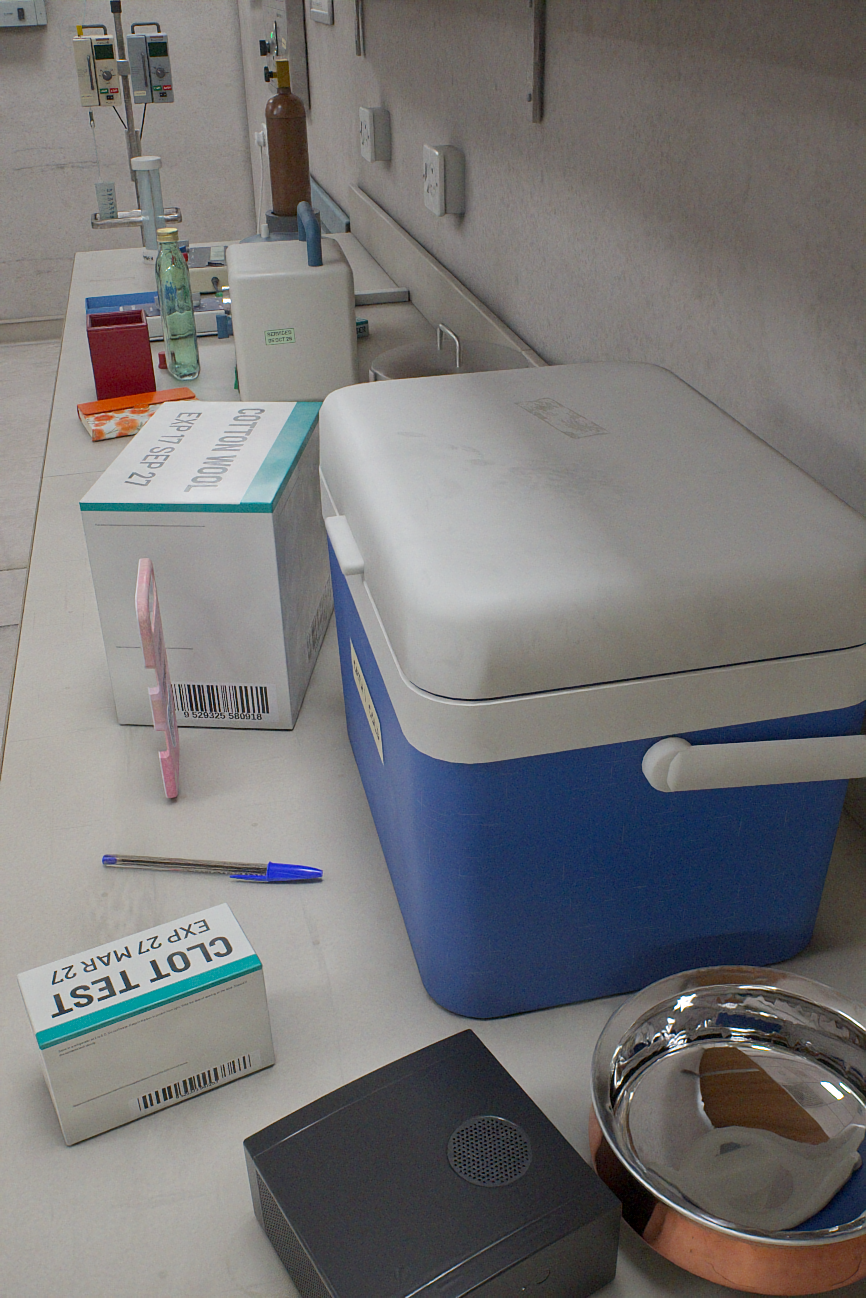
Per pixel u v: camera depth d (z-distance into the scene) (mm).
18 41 4663
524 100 1404
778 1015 630
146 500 862
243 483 886
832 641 603
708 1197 585
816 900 708
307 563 989
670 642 582
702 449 711
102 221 4285
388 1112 560
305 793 879
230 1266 561
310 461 991
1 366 4938
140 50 4081
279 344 1489
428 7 1787
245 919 766
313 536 1013
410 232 2123
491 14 1484
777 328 895
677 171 1026
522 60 1391
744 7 875
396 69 2060
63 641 1081
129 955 632
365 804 867
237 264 1476
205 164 5037
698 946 696
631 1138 605
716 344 998
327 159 2966
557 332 1400
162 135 4946
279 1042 678
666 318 1091
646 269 1121
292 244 1571
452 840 621
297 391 1522
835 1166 594
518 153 1454
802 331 860
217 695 937
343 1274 493
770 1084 634
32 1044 679
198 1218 583
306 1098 644
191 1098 645
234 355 1839
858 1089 612
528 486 667
